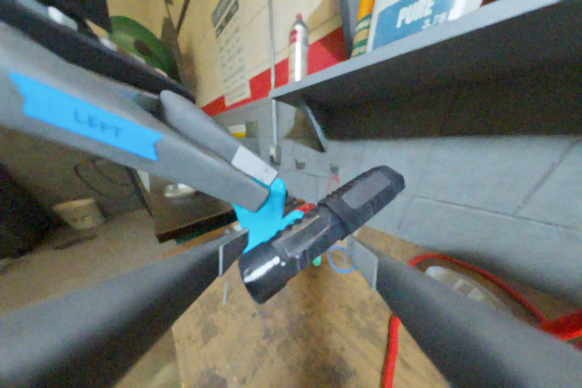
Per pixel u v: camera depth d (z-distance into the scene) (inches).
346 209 3.39
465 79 11.80
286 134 30.29
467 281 11.09
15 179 58.91
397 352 8.05
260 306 10.46
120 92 2.50
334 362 7.85
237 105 40.55
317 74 12.79
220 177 2.10
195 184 2.09
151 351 29.60
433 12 8.73
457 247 16.39
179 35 54.84
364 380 7.27
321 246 3.06
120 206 83.89
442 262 14.86
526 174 11.94
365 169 21.01
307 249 2.93
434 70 10.54
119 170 79.62
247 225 11.66
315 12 19.44
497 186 13.16
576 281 11.79
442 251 17.48
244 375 7.34
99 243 60.11
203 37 42.54
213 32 38.07
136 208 89.40
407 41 8.44
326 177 26.35
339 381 7.22
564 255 11.82
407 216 19.00
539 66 9.72
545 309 10.70
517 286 12.45
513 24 6.50
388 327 9.42
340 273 13.31
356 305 10.67
